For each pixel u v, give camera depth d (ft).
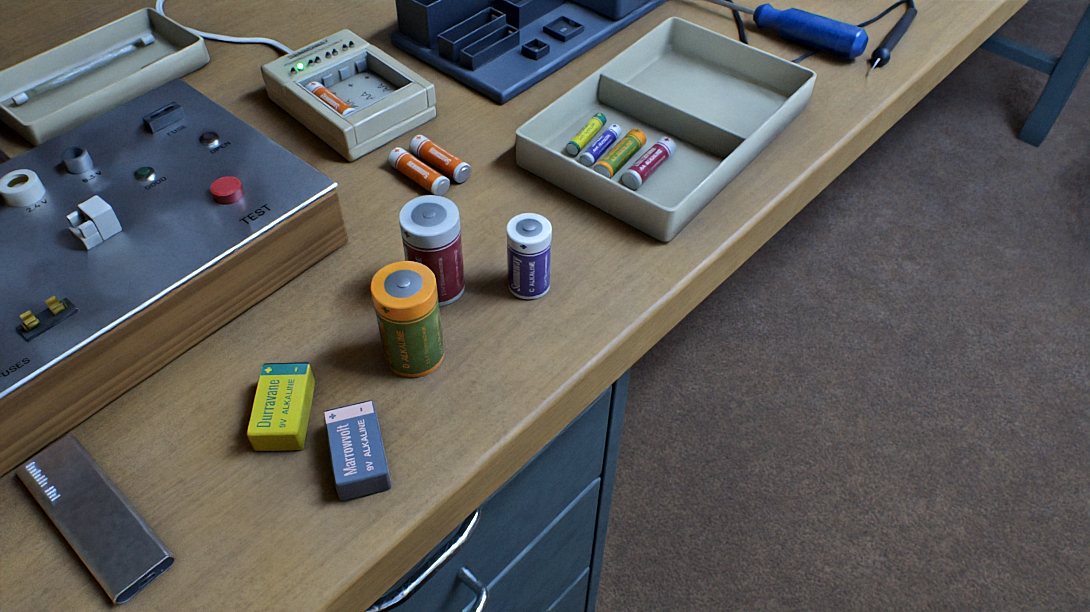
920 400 4.971
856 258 5.746
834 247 5.815
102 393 1.483
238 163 1.709
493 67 2.175
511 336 1.624
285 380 1.480
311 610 1.270
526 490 2.135
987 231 5.929
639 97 2.026
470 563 2.111
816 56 2.280
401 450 1.454
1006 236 5.898
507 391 1.538
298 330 1.631
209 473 1.422
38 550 1.329
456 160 1.904
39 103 2.102
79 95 2.126
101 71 2.197
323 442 1.464
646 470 4.647
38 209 1.615
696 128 1.969
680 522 4.442
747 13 2.365
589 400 1.659
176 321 1.530
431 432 1.478
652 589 4.198
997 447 4.754
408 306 1.412
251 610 1.268
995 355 5.196
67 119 2.006
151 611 1.266
